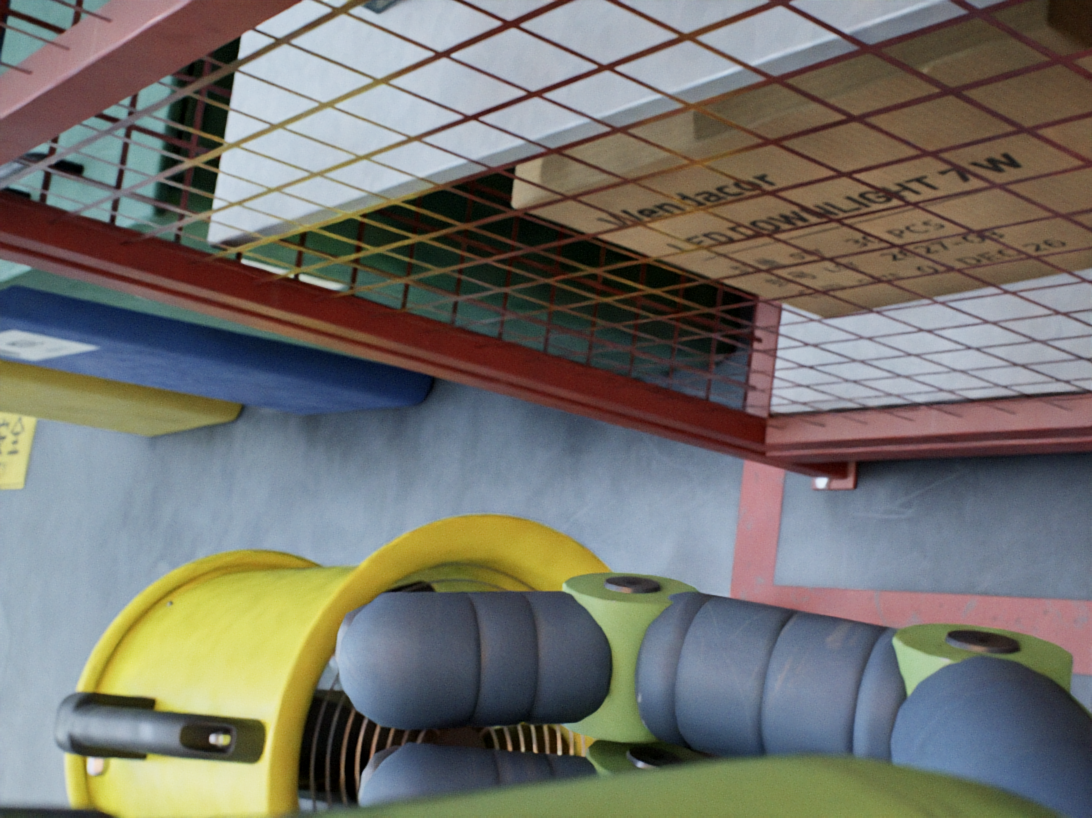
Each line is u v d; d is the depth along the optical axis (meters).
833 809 0.064
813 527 1.265
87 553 2.521
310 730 1.133
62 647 2.518
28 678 2.607
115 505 2.471
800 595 1.259
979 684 0.129
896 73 0.742
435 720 0.151
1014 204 0.889
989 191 0.873
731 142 0.842
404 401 1.782
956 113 0.777
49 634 2.576
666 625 0.153
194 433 2.289
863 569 1.214
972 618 1.123
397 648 0.148
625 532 1.454
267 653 1.171
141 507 2.387
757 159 0.864
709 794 0.063
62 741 1.241
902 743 0.133
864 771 0.068
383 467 1.835
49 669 2.542
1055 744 0.113
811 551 1.261
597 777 0.066
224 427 2.212
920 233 0.953
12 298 1.476
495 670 0.150
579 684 0.153
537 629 0.153
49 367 1.827
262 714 1.129
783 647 0.147
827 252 1.009
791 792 0.065
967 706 0.126
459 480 1.699
